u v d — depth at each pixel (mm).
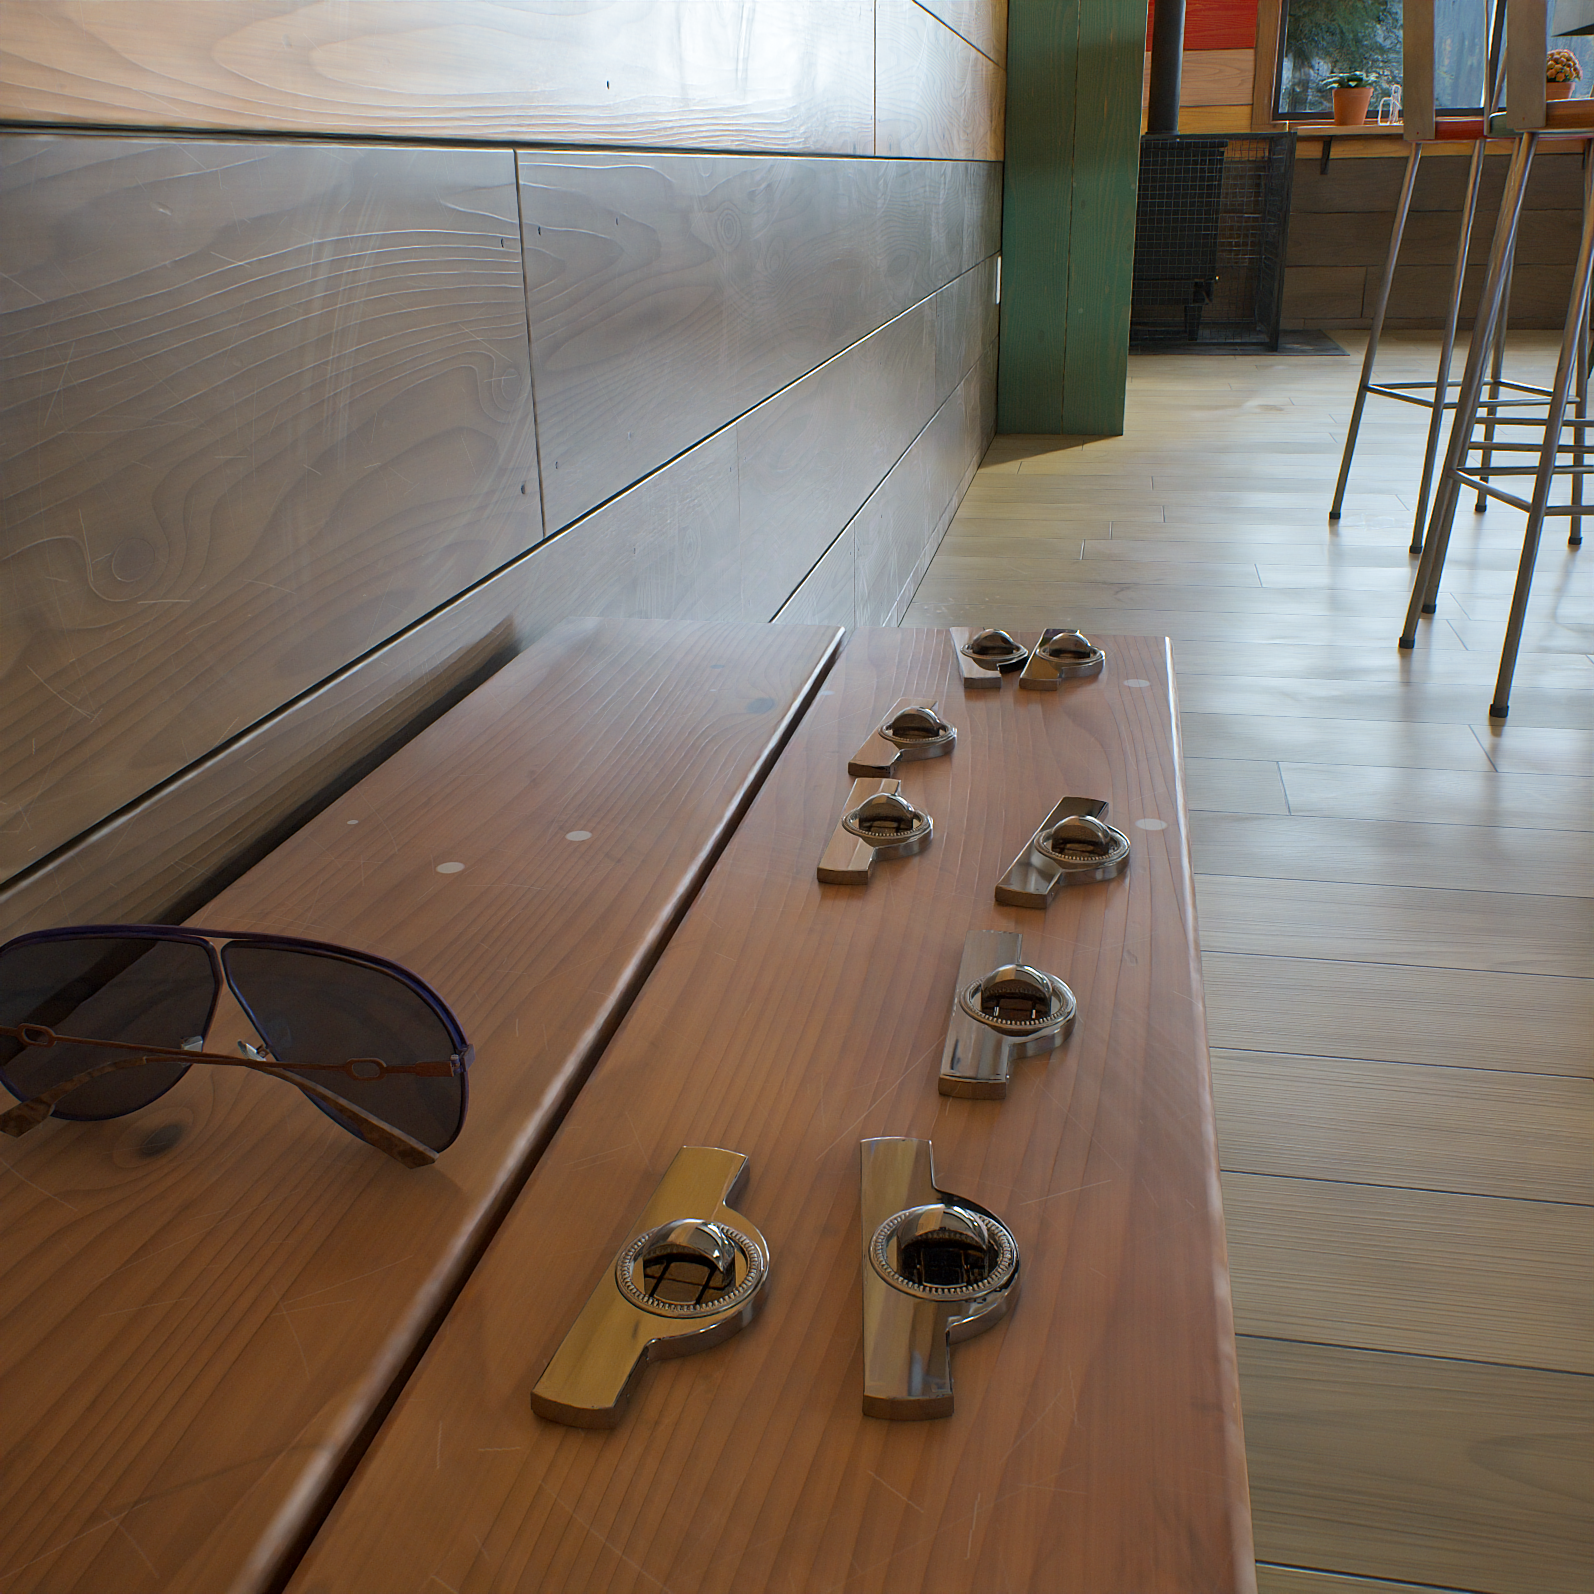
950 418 3209
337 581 692
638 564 1137
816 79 1678
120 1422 334
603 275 1023
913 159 2590
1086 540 3158
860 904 564
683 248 1205
